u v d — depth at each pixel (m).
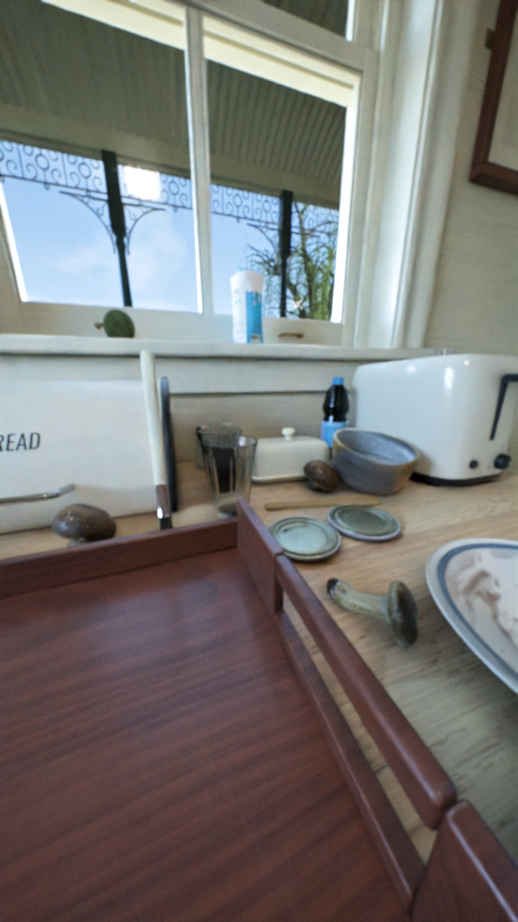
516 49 0.554
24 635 0.159
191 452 0.585
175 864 0.082
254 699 0.125
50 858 0.083
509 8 0.516
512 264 0.715
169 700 0.125
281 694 0.126
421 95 0.537
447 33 0.507
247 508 0.209
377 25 0.594
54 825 0.089
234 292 0.542
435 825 0.063
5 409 0.299
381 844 0.081
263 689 0.129
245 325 0.541
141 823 0.089
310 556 0.229
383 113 0.602
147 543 0.213
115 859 0.083
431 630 0.166
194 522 0.304
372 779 0.092
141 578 0.205
